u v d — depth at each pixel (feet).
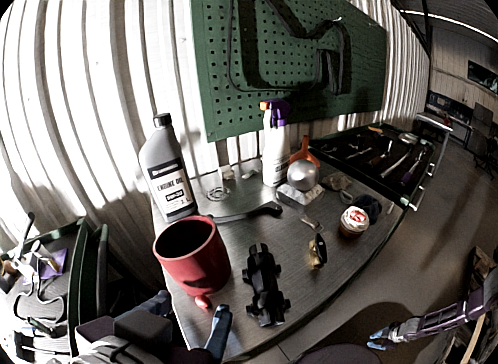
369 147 2.369
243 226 1.297
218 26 1.256
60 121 0.984
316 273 0.930
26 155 0.811
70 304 0.592
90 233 1.349
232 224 1.319
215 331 0.460
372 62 2.556
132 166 1.580
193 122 1.780
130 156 1.525
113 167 1.505
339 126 3.060
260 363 2.102
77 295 0.724
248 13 1.289
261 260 0.836
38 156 0.922
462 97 8.748
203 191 1.688
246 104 1.838
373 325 2.289
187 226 1.015
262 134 2.309
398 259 3.440
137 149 1.570
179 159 1.152
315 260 0.940
